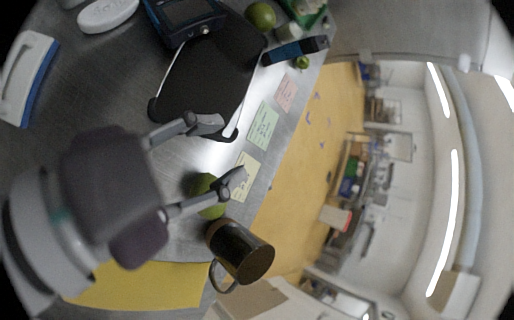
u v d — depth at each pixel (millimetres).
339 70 2873
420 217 2787
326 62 971
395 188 3750
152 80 152
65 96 60
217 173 261
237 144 280
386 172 4168
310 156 2329
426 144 3348
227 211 289
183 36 125
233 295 1298
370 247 3503
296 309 1365
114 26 75
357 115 4470
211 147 244
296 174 2124
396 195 3641
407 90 4425
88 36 54
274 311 1227
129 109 140
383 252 3153
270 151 346
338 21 596
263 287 1738
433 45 299
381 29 475
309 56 398
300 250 2875
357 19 513
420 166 3333
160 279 190
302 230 2680
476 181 593
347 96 3424
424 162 3256
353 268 3496
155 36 130
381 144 8860
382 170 3899
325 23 426
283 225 2148
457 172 1379
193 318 248
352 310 4043
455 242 914
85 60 67
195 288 247
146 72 142
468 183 734
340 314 1451
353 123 4114
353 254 3735
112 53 94
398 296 2077
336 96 2829
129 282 143
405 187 3513
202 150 233
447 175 1872
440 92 2013
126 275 141
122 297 125
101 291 95
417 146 3602
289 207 2161
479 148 666
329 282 2874
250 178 315
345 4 460
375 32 520
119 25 82
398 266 2609
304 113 2021
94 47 69
